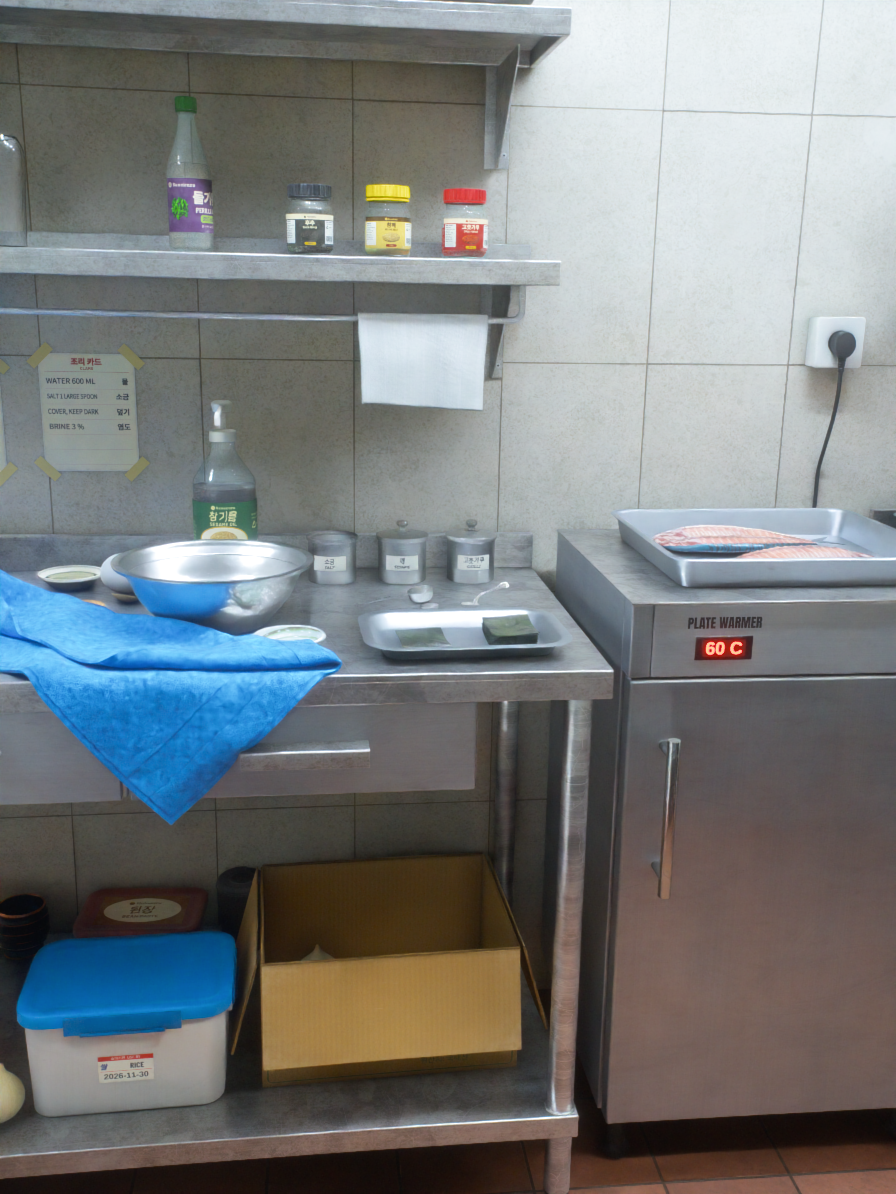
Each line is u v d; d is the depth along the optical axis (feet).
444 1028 5.714
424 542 6.411
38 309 5.529
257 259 5.503
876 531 6.301
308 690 4.818
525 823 7.329
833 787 5.556
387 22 5.317
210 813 7.072
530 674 4.977
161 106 6.077
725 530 6.386
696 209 6.515
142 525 6.596
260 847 7.164
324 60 6.111
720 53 6.328
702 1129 6.415
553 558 6.921
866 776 5.561
